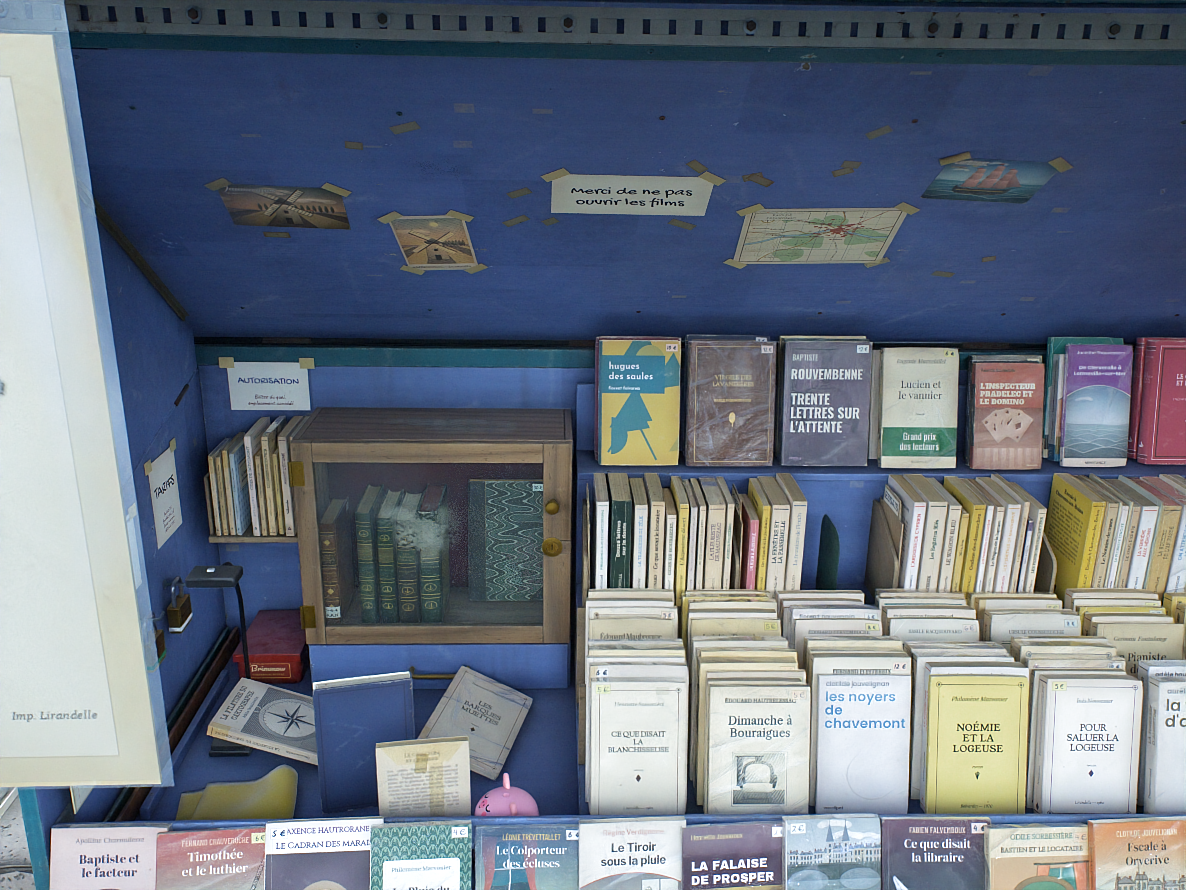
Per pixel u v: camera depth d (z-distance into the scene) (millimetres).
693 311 1617
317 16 972
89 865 1199
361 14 973
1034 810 1362
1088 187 1286
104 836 1200
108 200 1300
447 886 1210
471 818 1232
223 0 966
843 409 1639
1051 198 1309
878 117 1144
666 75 1072
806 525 1662
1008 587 1572
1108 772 1341
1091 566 1555
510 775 1485
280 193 1283
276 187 1270
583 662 1569
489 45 1013
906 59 1039
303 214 1331
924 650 1380
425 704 1654
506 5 974
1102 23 996
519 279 1509
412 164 1224
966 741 1327
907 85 1092
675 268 1479
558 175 1247
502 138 1176
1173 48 1006
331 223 1353
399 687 1367
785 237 1396
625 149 1198
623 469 1635
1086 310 1627
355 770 1391
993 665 1341
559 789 1457
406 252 1429
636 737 1306
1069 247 1431
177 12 968
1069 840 1236
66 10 965
